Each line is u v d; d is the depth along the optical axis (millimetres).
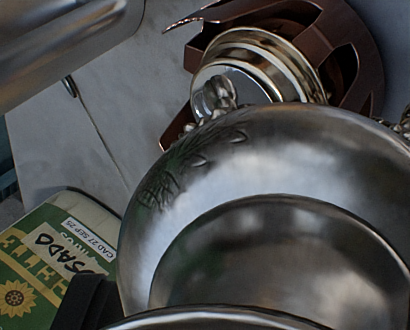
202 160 132
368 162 125
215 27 338
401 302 119
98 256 486
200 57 319
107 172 498
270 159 127
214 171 130
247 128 131
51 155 540
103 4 278
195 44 331
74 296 106
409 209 124
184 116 337
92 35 275
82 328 100
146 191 140
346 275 114
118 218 524
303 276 110
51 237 489
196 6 351
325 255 116
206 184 130
